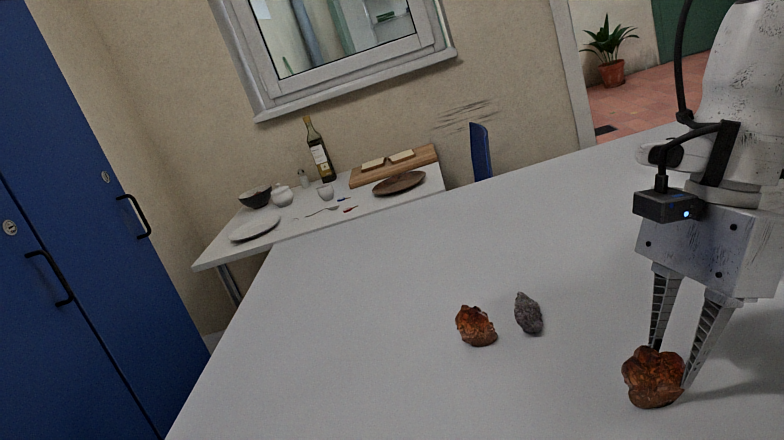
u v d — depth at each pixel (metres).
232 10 2.239
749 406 0.545
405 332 0.885
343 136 2.338
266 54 2.282
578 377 0.662
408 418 0.692
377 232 1.363
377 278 1.112
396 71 2.180
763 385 0.563
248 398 0.855
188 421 0.849
